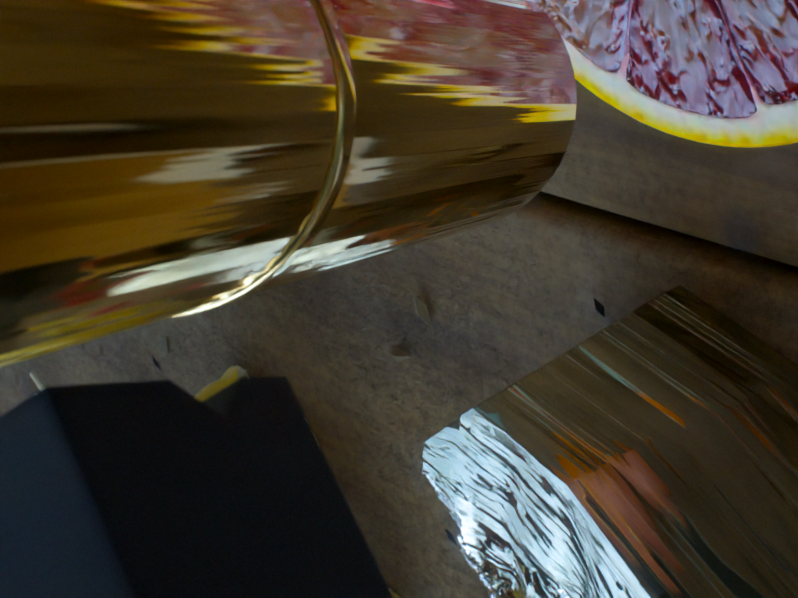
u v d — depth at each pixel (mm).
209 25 63
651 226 236
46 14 51
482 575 226
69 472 52
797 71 160
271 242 73
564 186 241
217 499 56
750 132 169
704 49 169
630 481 203
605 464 203
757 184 213
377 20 82
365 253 93
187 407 58
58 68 51
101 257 57
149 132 57
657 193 227
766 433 209
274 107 68
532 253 251
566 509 205
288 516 59
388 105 82
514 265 255
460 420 216
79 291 57
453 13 97
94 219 55
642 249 233
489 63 100
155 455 55
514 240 253
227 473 58
